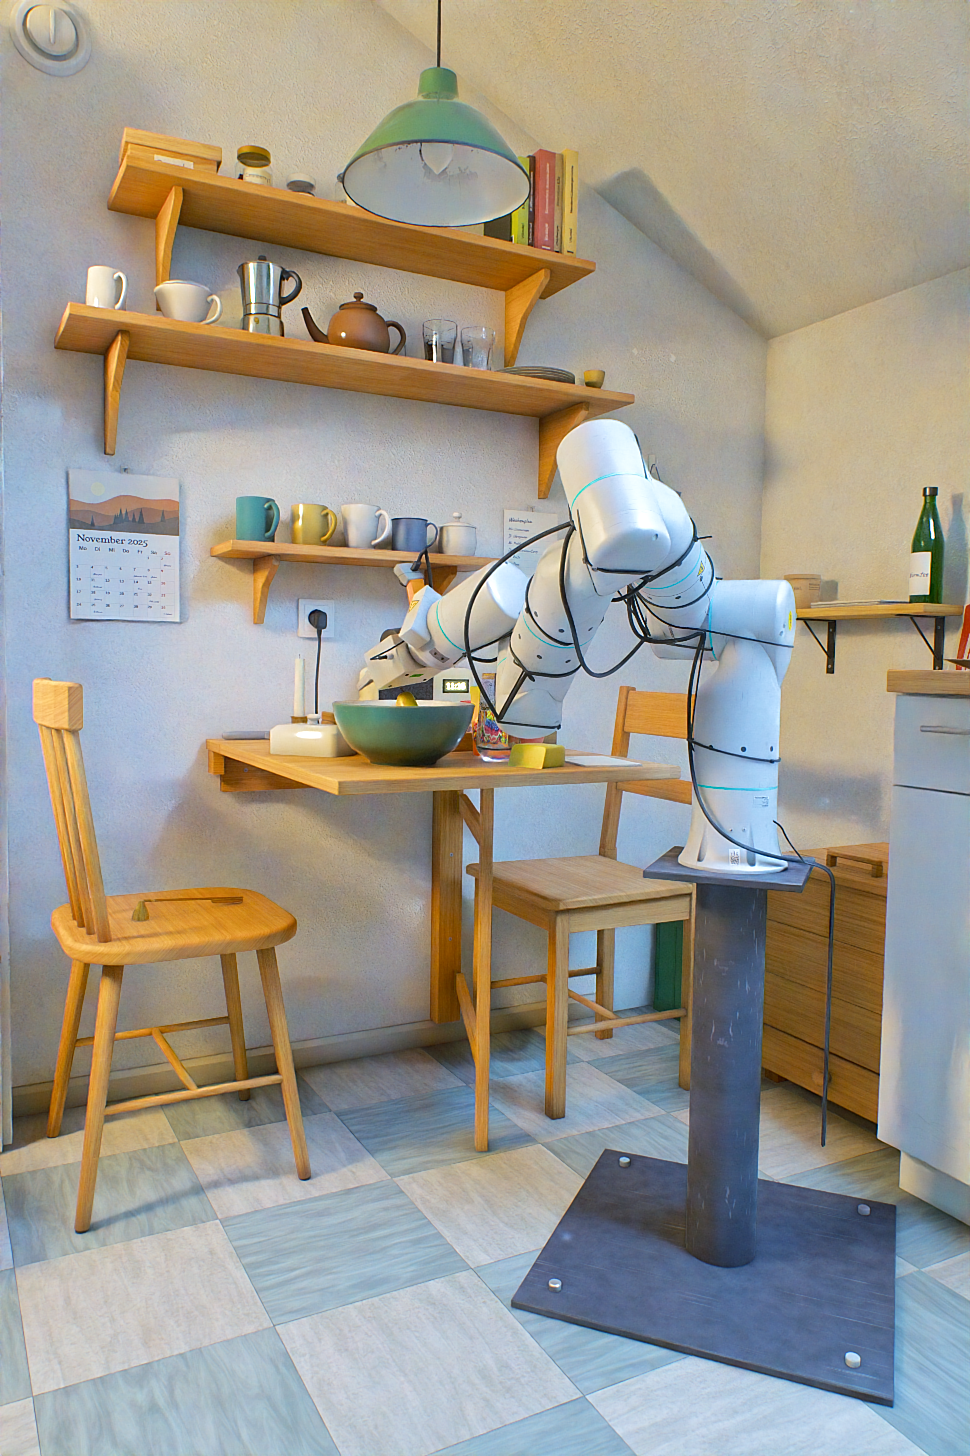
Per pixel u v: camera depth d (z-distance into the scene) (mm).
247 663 2228
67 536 2045
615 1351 1388
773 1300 1484
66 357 2024
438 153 1652
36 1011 2074
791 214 2361
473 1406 1281
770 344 2830
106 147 2033
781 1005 2227
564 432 2422
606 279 2587
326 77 2227
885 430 2497
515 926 2583
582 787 2650
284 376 2184
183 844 2189
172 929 1770
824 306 2612
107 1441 1215
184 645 2164
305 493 2263
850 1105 2065
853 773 2599
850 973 2059
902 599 2461
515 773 1629
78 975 1934
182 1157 1905
